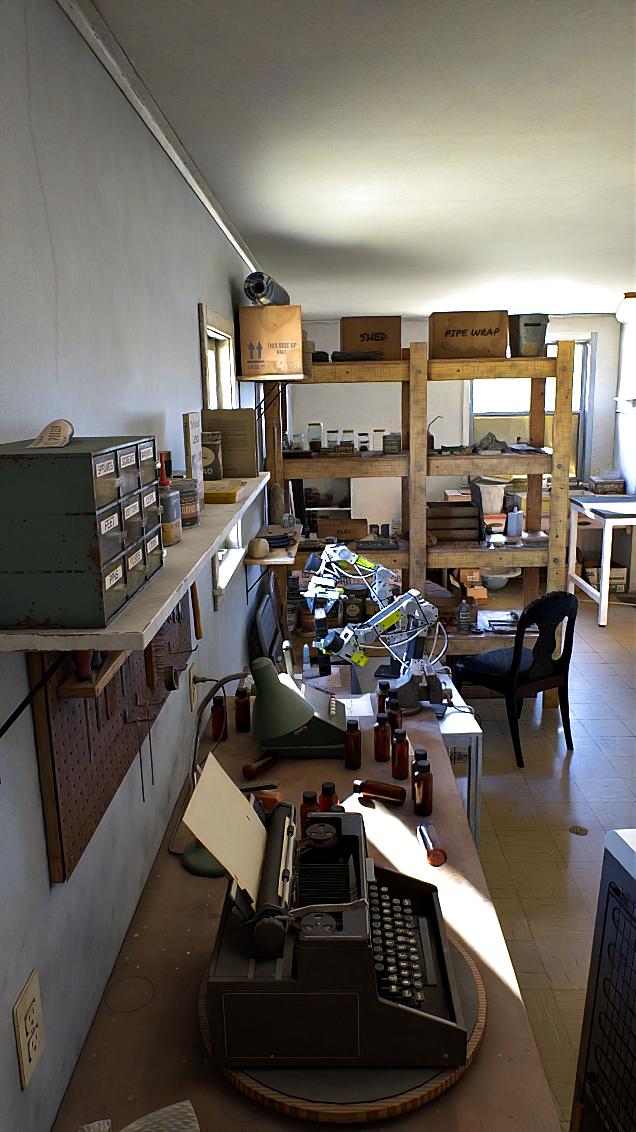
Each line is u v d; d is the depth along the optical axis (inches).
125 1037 49.16
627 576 282.84
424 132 77.17
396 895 56.43
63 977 45.64
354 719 91.86
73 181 49.74
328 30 54.69
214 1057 44.44
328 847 53.07
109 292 57.29
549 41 57.25
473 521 184.70
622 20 54.18
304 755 85.35
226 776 53.15
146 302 68.51
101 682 43.70
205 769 50.80
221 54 58.20
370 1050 44.11
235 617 123.46
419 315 277.25
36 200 43.48
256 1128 42.90
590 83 65.48
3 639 30.14
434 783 79.68
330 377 169.11
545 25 54.68
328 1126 42.93
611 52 59.41
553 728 171.98
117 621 31.48
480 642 181.07
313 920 44.83
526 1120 43.01
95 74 54.77
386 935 49.48
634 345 272.57
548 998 96.56
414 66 61.18
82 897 49.18
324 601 193.91
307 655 130.30
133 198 64.64
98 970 52.12
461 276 180.10
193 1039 48.89
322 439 296.74
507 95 67.78
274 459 169.40
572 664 210.76
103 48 55.16
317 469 173.39
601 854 125.73
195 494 52.43
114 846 56.23
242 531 129.07
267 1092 43.39
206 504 63.34
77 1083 45.95
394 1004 43.60
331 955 42.86
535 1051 47.44
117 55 57.03
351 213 112.35
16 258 40.61
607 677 200.93
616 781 148.58
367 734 91.27
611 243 141.51
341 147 81.38
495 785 148.11
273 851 50.01
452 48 58.07
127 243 62.52
